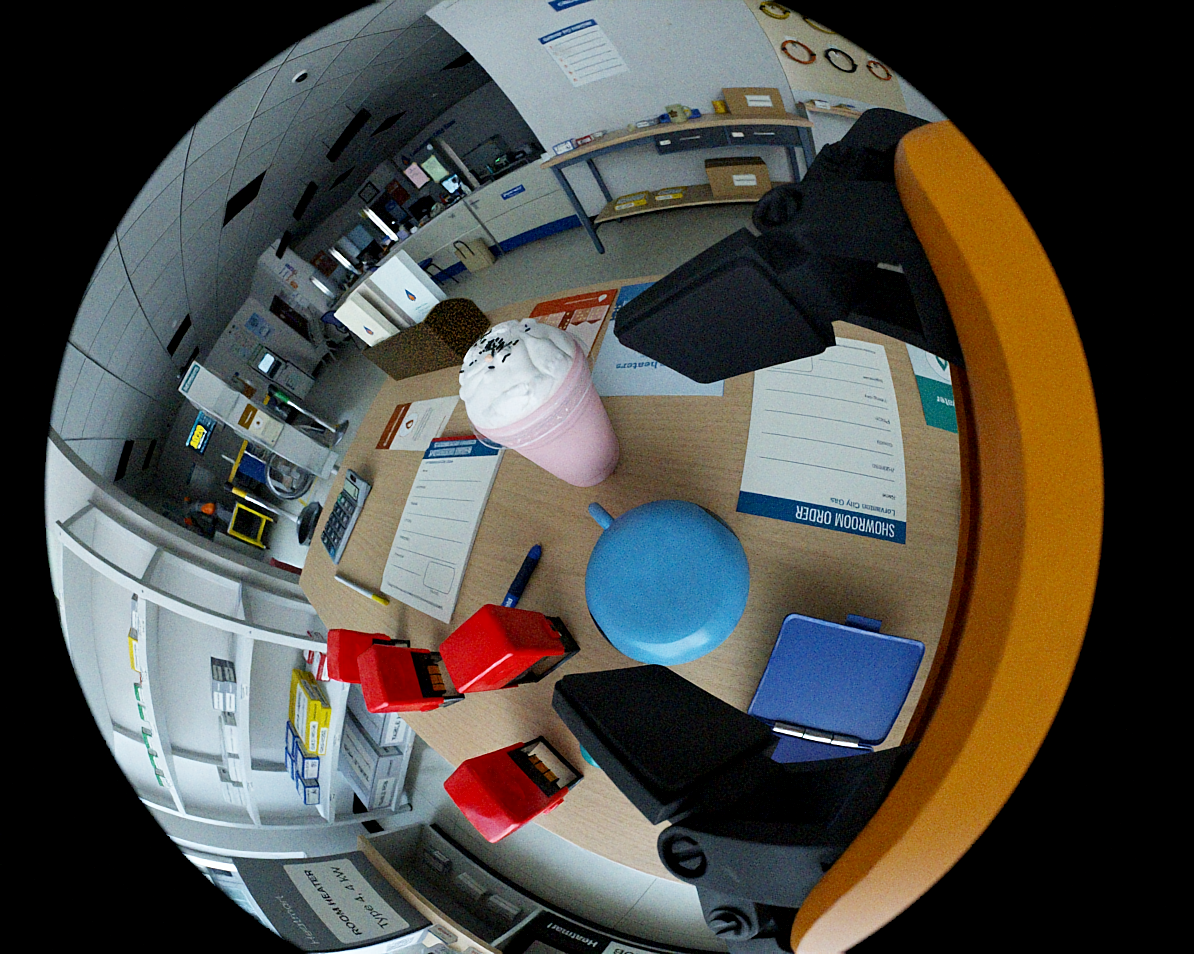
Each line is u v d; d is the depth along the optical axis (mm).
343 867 370
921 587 140
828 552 191
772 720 155
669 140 972
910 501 165
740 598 166
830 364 236
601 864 601
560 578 282
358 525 482
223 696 426
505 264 2636
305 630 936
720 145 901
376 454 544
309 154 1325
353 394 3160
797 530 208
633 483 287
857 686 130
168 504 2669
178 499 3235
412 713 291
